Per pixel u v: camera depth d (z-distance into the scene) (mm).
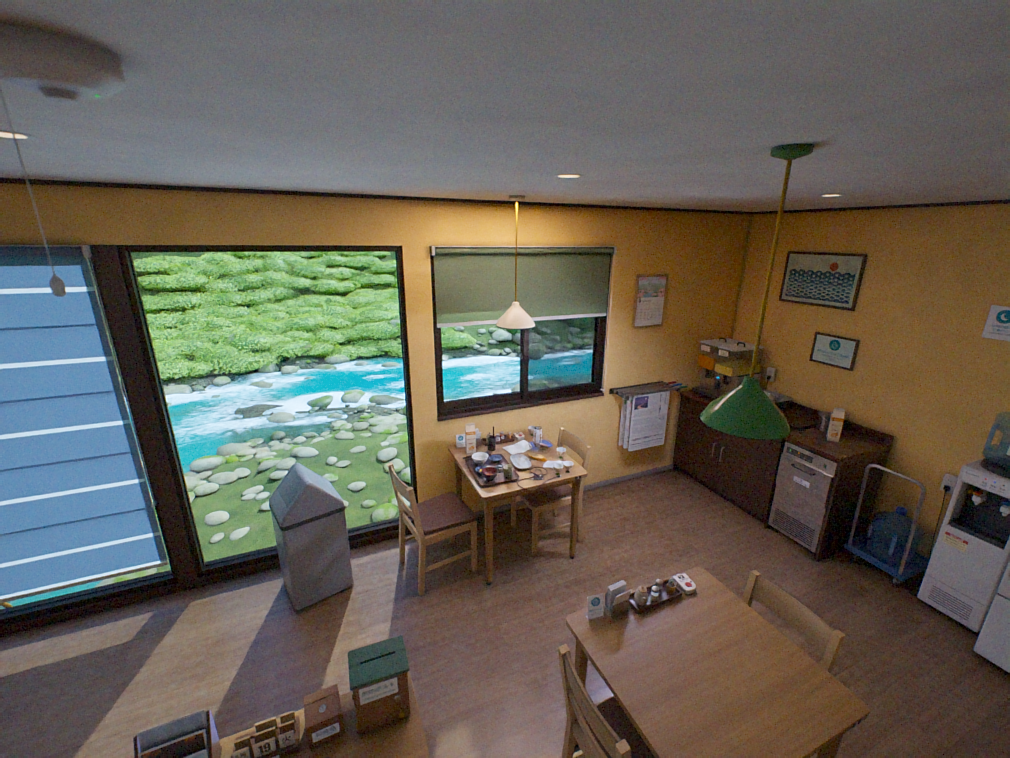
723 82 712
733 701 1577
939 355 2996
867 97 778
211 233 2516
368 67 665
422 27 535
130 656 2519
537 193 2575
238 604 2881
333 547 2867
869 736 2156
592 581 3107
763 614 2850
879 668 2500
